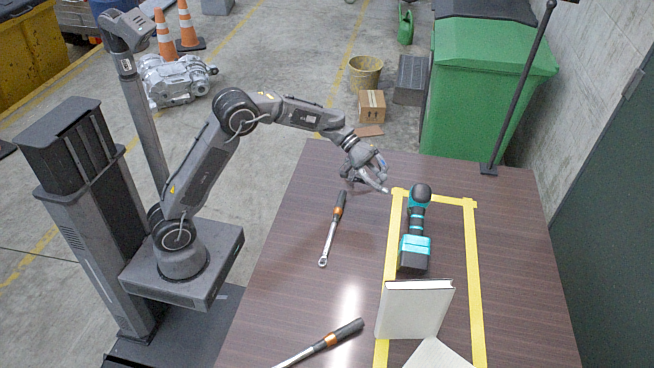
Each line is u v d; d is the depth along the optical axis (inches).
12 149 106.28
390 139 114.89
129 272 50.46
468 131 82.67
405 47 158.74
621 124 57.27
